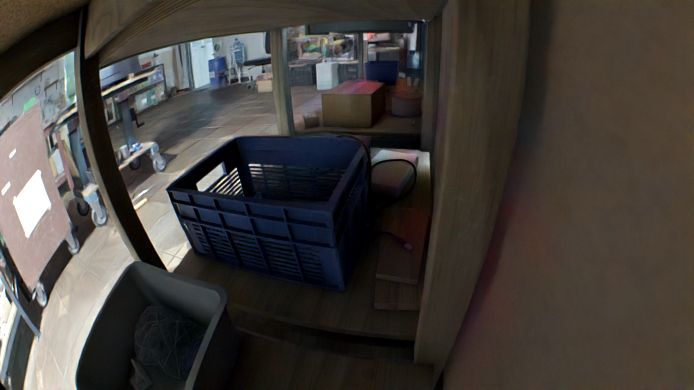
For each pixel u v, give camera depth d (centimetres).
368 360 32.6
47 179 32.8
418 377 30.4
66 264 45.0
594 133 9.8
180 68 439.4
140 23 15.6
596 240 9.3
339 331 37.7
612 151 8.5
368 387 28.8
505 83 14.1
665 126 5.3
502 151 16.2
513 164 21.0
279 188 64.7
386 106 145.9
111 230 76.5
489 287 24.5
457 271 21.9
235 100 297.9
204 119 230.2
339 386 28.6
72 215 75.9
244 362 29.2
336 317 38.7
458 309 24.8
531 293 15.1
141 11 12.7
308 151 58.4
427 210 64.2
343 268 45.8
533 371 12.1
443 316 25.5
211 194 36.9
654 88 5.5
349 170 44.4
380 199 67.9
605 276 8.2
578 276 10.2
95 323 15.1
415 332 36.9
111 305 20.3
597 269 8.8
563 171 12.8
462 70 14.0
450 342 28.6
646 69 5.8
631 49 6.3
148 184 116.0
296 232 38.6
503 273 21.1
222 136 180.0
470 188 17.8
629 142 7.3
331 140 56.5
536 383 11.2
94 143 19.5
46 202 31.8
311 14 45.5
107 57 16.6
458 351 33.5
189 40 40.8
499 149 16.2
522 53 13.0
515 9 11.8
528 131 17.9
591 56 9.2
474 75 14.1
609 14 7.1
